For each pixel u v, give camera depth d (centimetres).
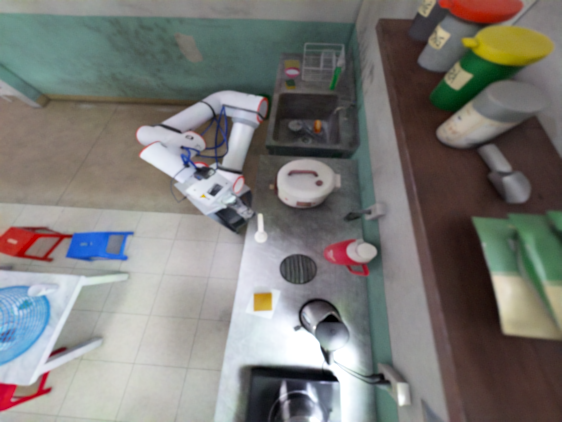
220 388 75.2
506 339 20.5
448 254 24.2
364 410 72.6
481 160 30.0
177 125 63.9
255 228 101.6
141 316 155.0
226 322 153.2
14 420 130.2
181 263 171.6
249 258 95.3
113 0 150.8
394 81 37.7
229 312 156.0
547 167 29.4
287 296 88.4
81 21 166.2
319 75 153.8
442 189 27.9
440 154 30.5
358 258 65.2
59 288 122.1
